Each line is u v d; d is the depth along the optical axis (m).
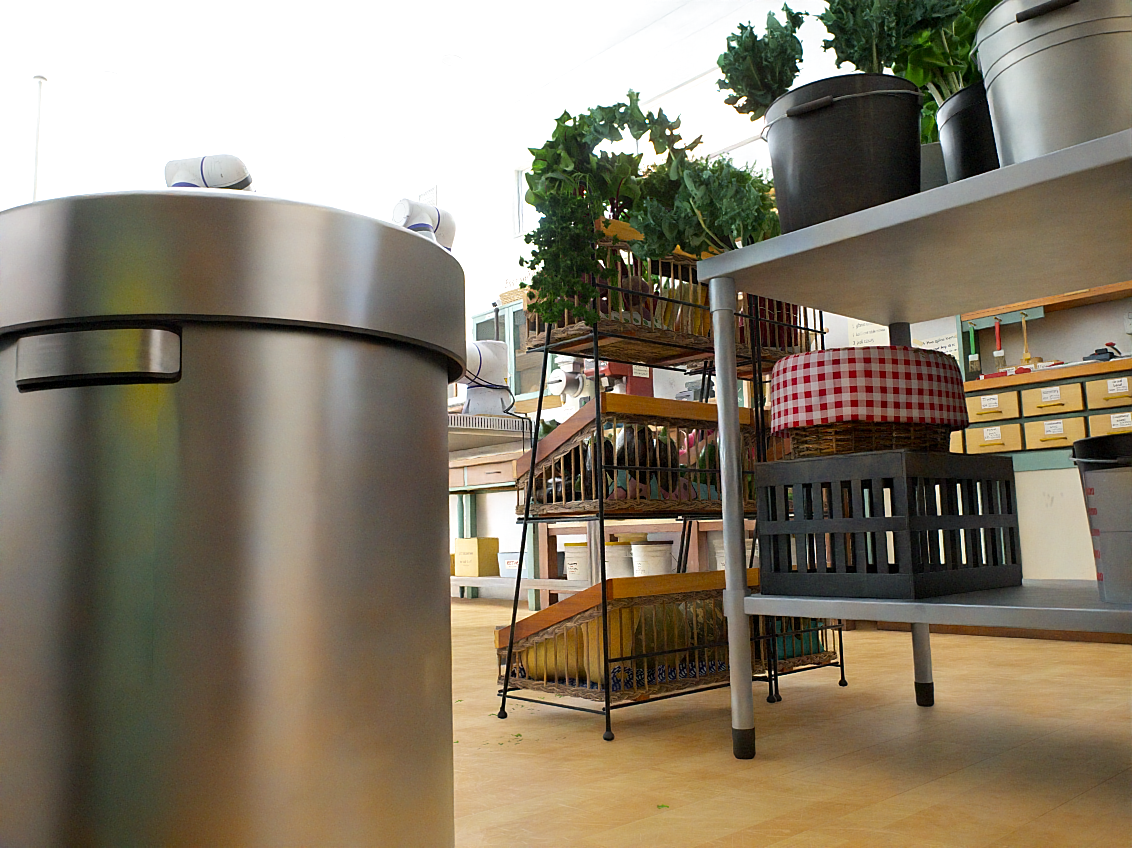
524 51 5.456
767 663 2.217
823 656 2.323
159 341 0.635
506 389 3.493
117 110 6.027
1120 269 1.745
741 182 2.164
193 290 0.635
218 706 0.624
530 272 6.036
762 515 1.709
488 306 6.384
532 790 1.474
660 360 2.310
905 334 2.142
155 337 0.634
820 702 2.146
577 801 1.406
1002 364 3.553
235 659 0.631
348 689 0.670
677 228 1.696
